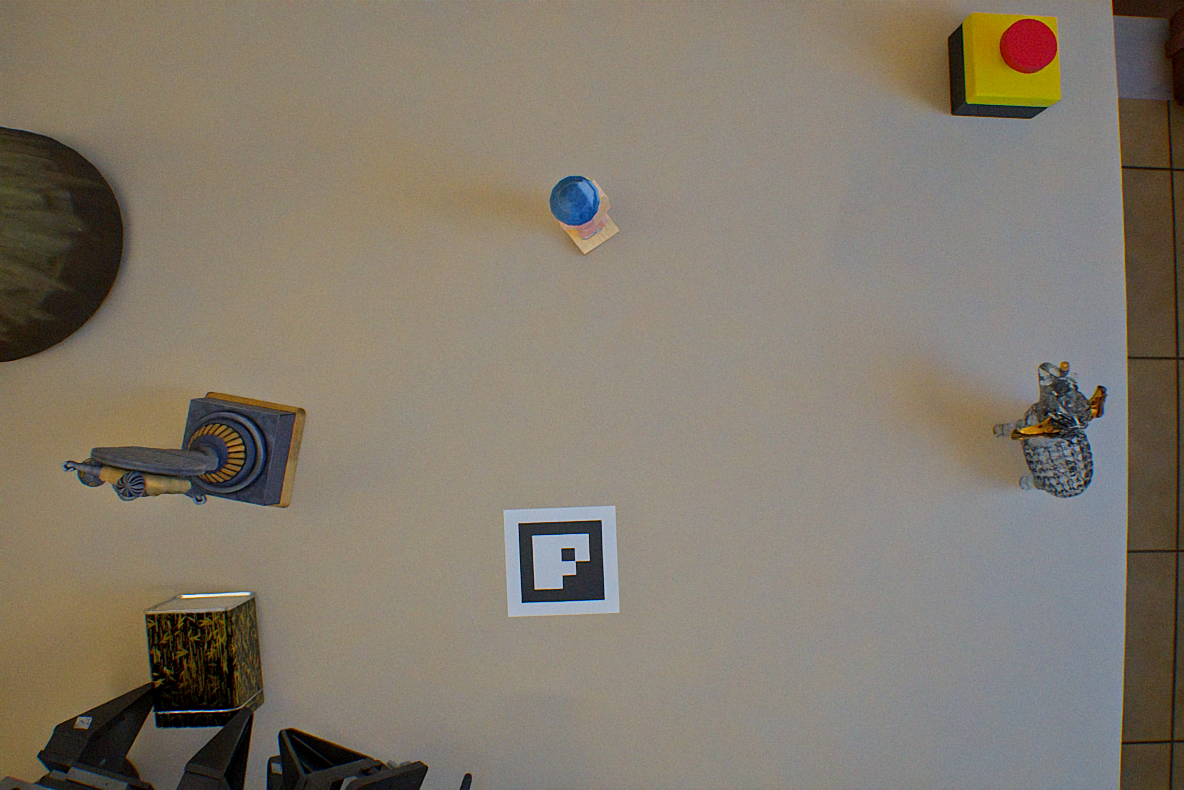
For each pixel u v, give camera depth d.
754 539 0.750
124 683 0.747
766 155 0.760
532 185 0.760
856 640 0.747
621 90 0.763
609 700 0.746
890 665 0.746
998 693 0.745
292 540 0.751
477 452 0.753
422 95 0.763
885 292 0.756
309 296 0.757
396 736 0.745
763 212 0.759
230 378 0.755
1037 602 0.747
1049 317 0.755
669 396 0.754
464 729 0.745
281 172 0.761
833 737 0.744
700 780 0.743
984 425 0.752
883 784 0.742
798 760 0.743
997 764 0.743
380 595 0.749
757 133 0.761
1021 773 0.742
